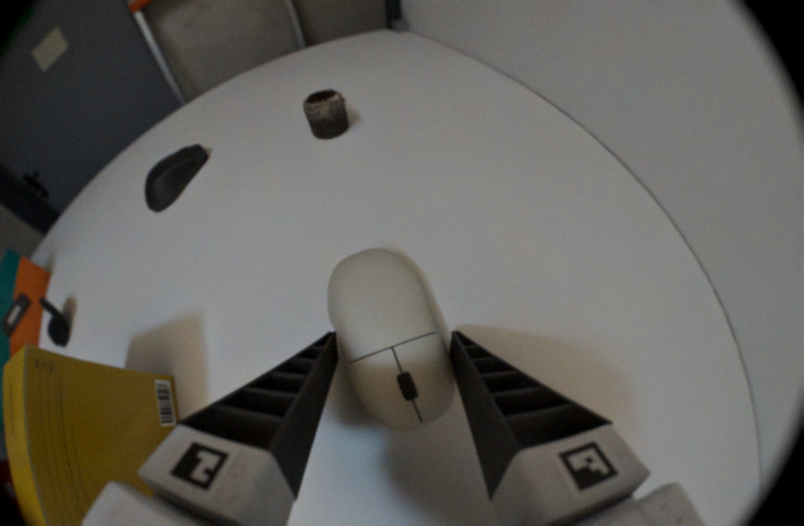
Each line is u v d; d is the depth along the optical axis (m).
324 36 0.647
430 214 0.187
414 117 0.243
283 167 0.225
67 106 0.330
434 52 0.339
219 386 0.142
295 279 0.172
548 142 0.218
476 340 0.145
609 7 0.100
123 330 0.164
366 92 0.277
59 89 0.257
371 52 0.353
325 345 0.119
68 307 0.183
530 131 0.227
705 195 0.116
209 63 0.536
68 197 0.568
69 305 0.185
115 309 0.175
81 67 0.277
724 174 0.087
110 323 0.168
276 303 0.166
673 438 0.086
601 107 0.192
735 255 0.095
